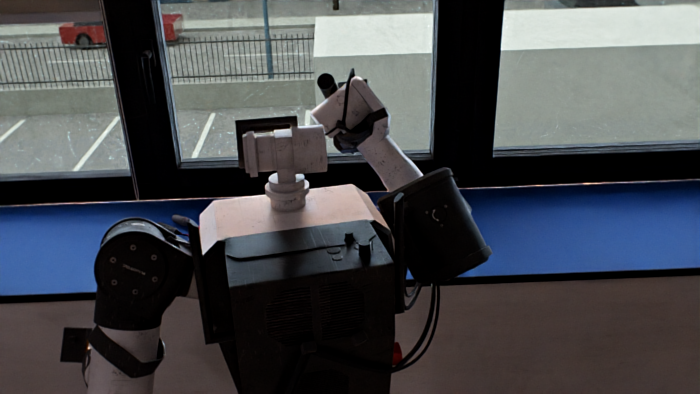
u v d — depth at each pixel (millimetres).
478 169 1909
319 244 847
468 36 1759
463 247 953
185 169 1880
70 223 1831
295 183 931
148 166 1895
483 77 1788
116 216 1860
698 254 1605
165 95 1782
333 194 992
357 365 847
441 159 1891
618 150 1916
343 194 990
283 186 928
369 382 890
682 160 1917
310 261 812
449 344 1650
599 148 1931
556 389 1727
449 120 1839
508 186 1963
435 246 964
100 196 1933
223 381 1679
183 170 1881
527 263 1589
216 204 975
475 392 1723
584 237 1690
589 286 1585
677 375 1719
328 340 821
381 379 892
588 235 1699
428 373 1689
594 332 1647
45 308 1563
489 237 1703
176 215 1802
